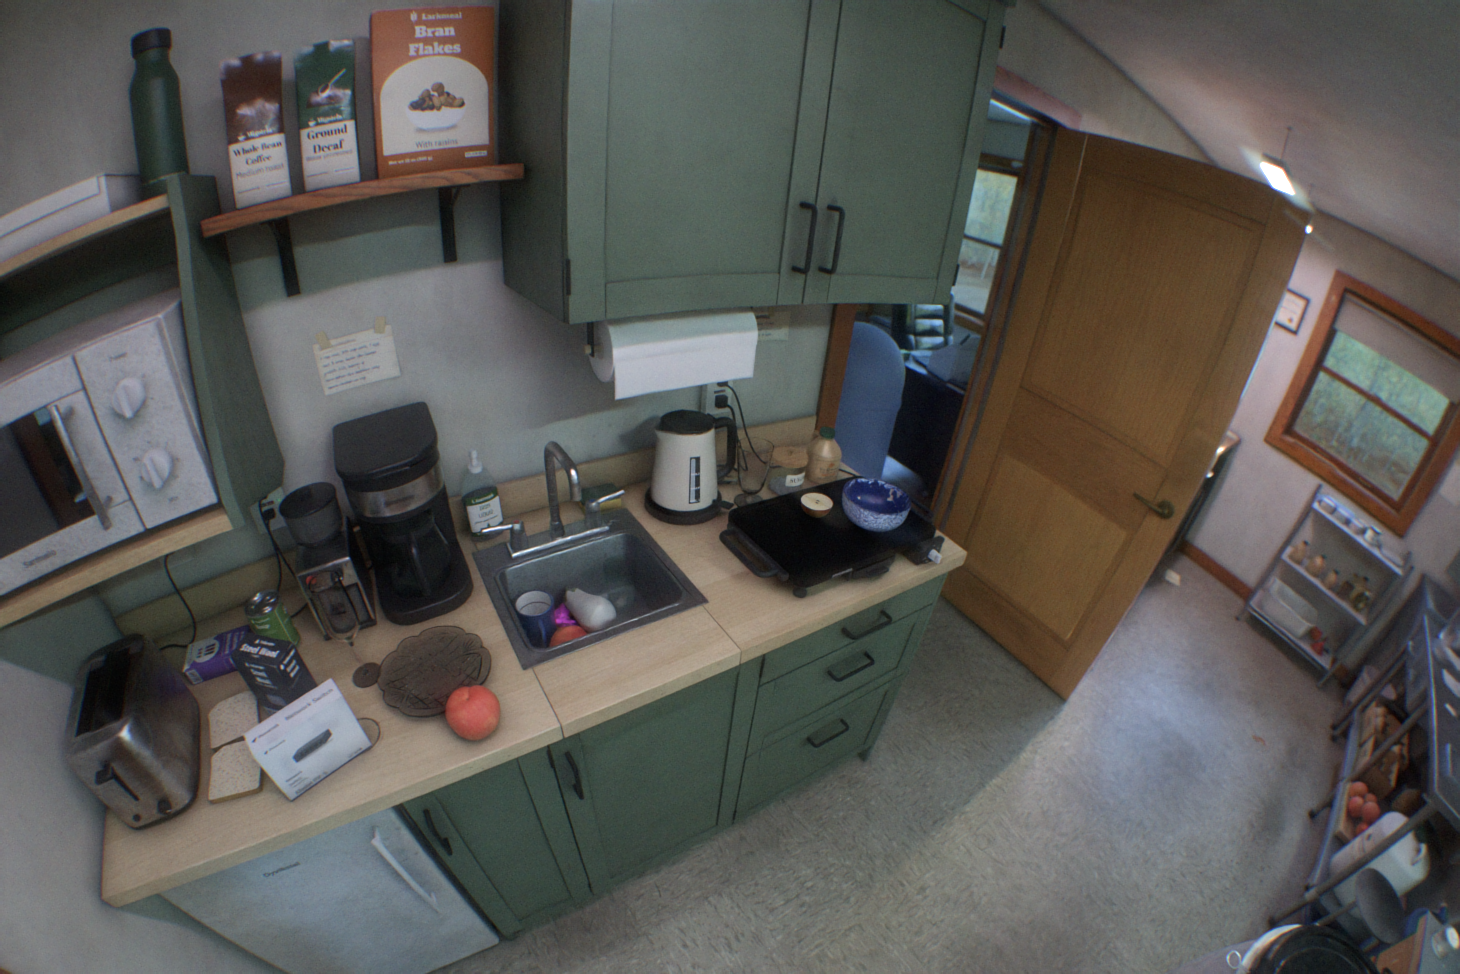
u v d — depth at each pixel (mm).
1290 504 2511
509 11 586
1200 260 1207
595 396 1236
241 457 624
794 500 1317
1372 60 419
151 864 567
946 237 996
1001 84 1159
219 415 548
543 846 1134
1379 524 2034
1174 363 1413
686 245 759
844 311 1439
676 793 1308
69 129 331
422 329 931
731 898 1550
